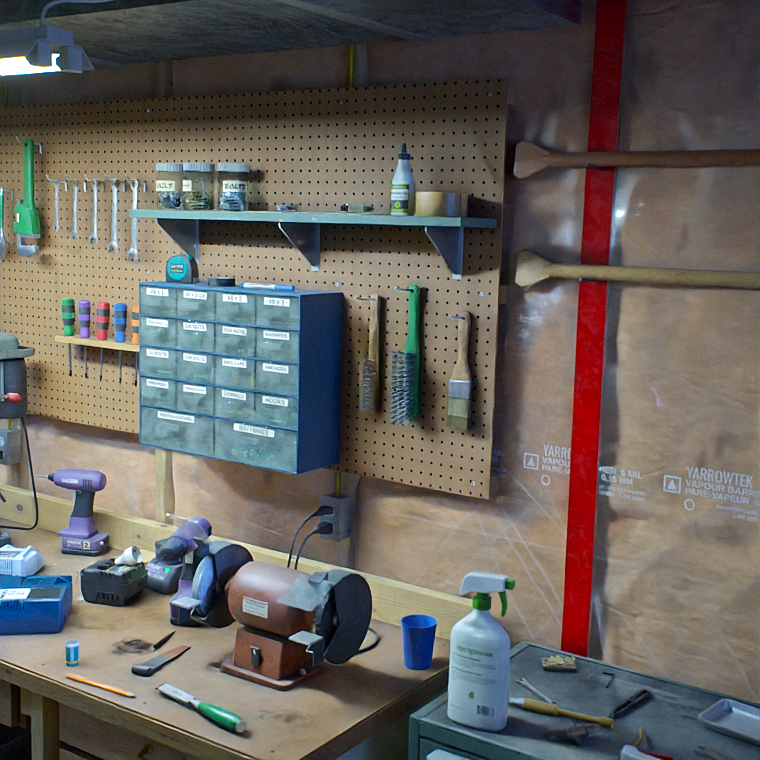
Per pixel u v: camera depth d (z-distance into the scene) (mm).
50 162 2983
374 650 2304
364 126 2388
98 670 2164
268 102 2532
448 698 1929
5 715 2284
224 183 2488
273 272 2576
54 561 2838
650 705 2014
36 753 2237
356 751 2019
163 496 2926
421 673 2193
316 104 2455
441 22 2082
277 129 2525
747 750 1852
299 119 2486
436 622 2214
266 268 2587
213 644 2312
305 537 2477
